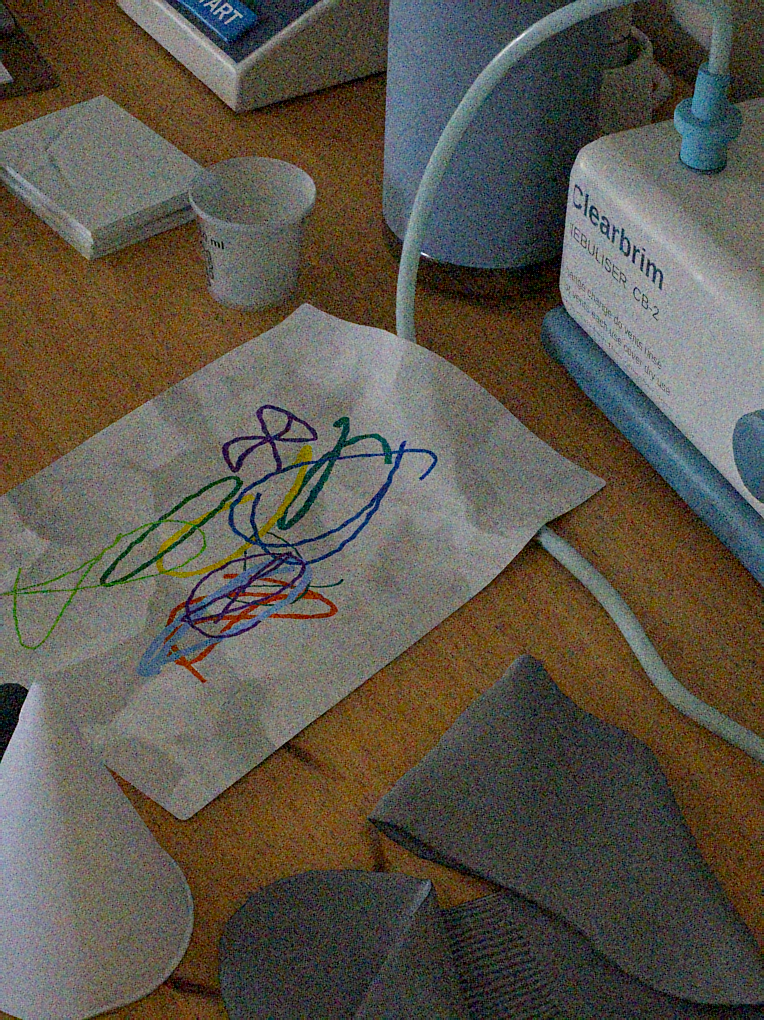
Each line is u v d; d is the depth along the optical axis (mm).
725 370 709
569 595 730
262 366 814
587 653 710
